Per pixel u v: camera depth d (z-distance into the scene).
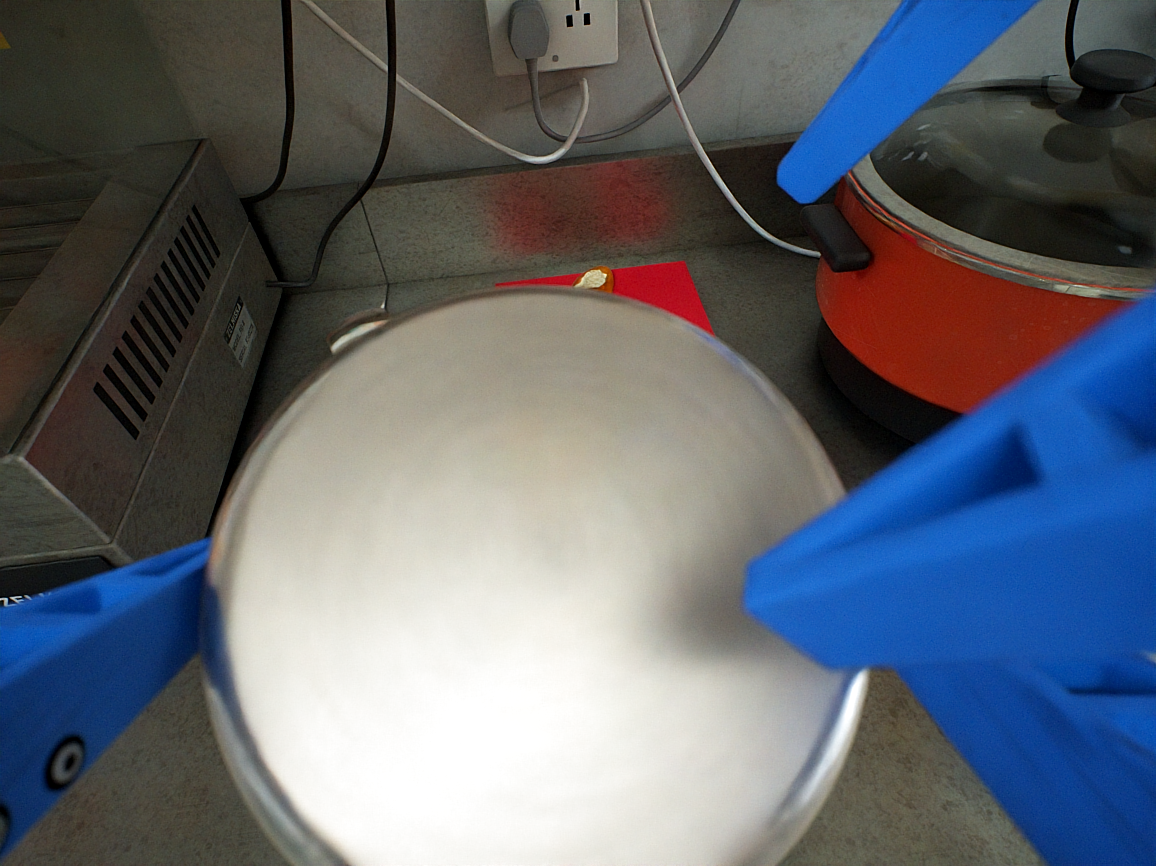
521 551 0.081
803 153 0.113
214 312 0.543
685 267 0.695
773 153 0.651
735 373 0.094
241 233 0.611
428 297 0.697
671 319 0.097
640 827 0.071
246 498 0.082
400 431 0.086
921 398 0.457
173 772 0.395
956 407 0.442
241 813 0.378
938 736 0.381
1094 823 0.051
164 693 0.428
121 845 0.371
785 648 0.079
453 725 0.073
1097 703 0.055
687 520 0.085
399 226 0.668
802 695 0.077
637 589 0.081
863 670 0.080
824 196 0.692
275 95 0.594
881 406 0.501
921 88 0.103
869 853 0.346
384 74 0.591
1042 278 0.359
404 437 0.086
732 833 0.071
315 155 0.637
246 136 0.618
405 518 0.082
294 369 0.633
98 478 0.384
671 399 0.091
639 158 0.641
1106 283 0.349
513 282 0.697
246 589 0.077
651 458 0.088
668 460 0.088
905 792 0.363
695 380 0.093
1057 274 0.355
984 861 0.340
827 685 0.078
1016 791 0.060
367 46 0.573
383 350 0.091
